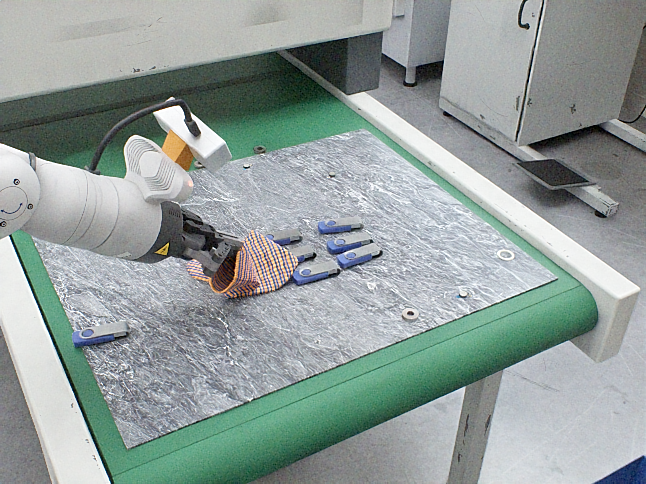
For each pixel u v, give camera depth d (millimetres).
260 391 789
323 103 1354
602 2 2460
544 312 914
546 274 963
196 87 1393
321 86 1412
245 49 1178
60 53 1038
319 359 830
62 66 1049
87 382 796
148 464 716
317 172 1153
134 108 1317
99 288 917
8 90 1029
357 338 858
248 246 965
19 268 930
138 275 940
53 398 761
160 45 1105
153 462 718
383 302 910
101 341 836
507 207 1070
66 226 641
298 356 832
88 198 650
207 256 768
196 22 1114
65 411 748
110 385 790
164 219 724
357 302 909
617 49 2621
